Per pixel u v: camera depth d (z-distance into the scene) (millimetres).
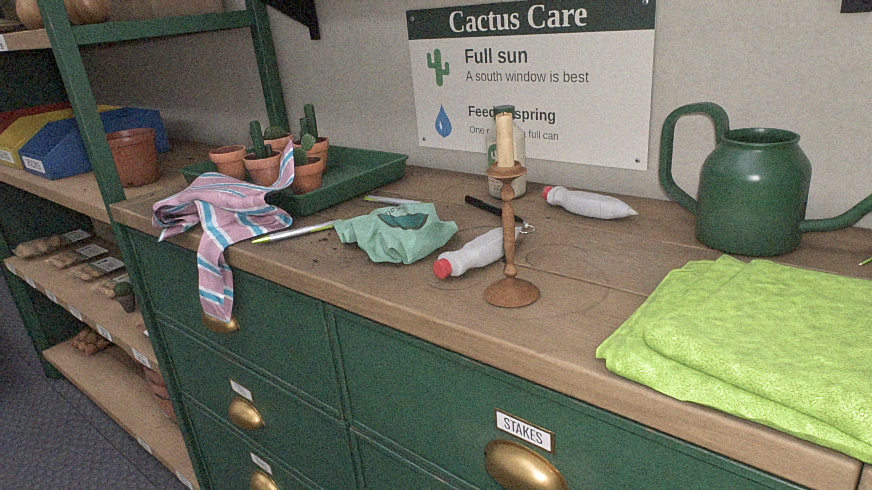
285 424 957
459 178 1030
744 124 739
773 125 718
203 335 1050
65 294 1662
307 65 1247
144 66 1728
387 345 683
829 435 377
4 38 1149
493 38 924
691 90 765
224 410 1120
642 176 851
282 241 828
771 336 451
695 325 466
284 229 873
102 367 1984
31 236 2062
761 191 614
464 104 1008
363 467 834
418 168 1116
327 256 763
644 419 466
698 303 496
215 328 936
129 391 1838
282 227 874
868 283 510
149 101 1789
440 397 653
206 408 1176
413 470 747
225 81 1475
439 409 662
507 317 578
